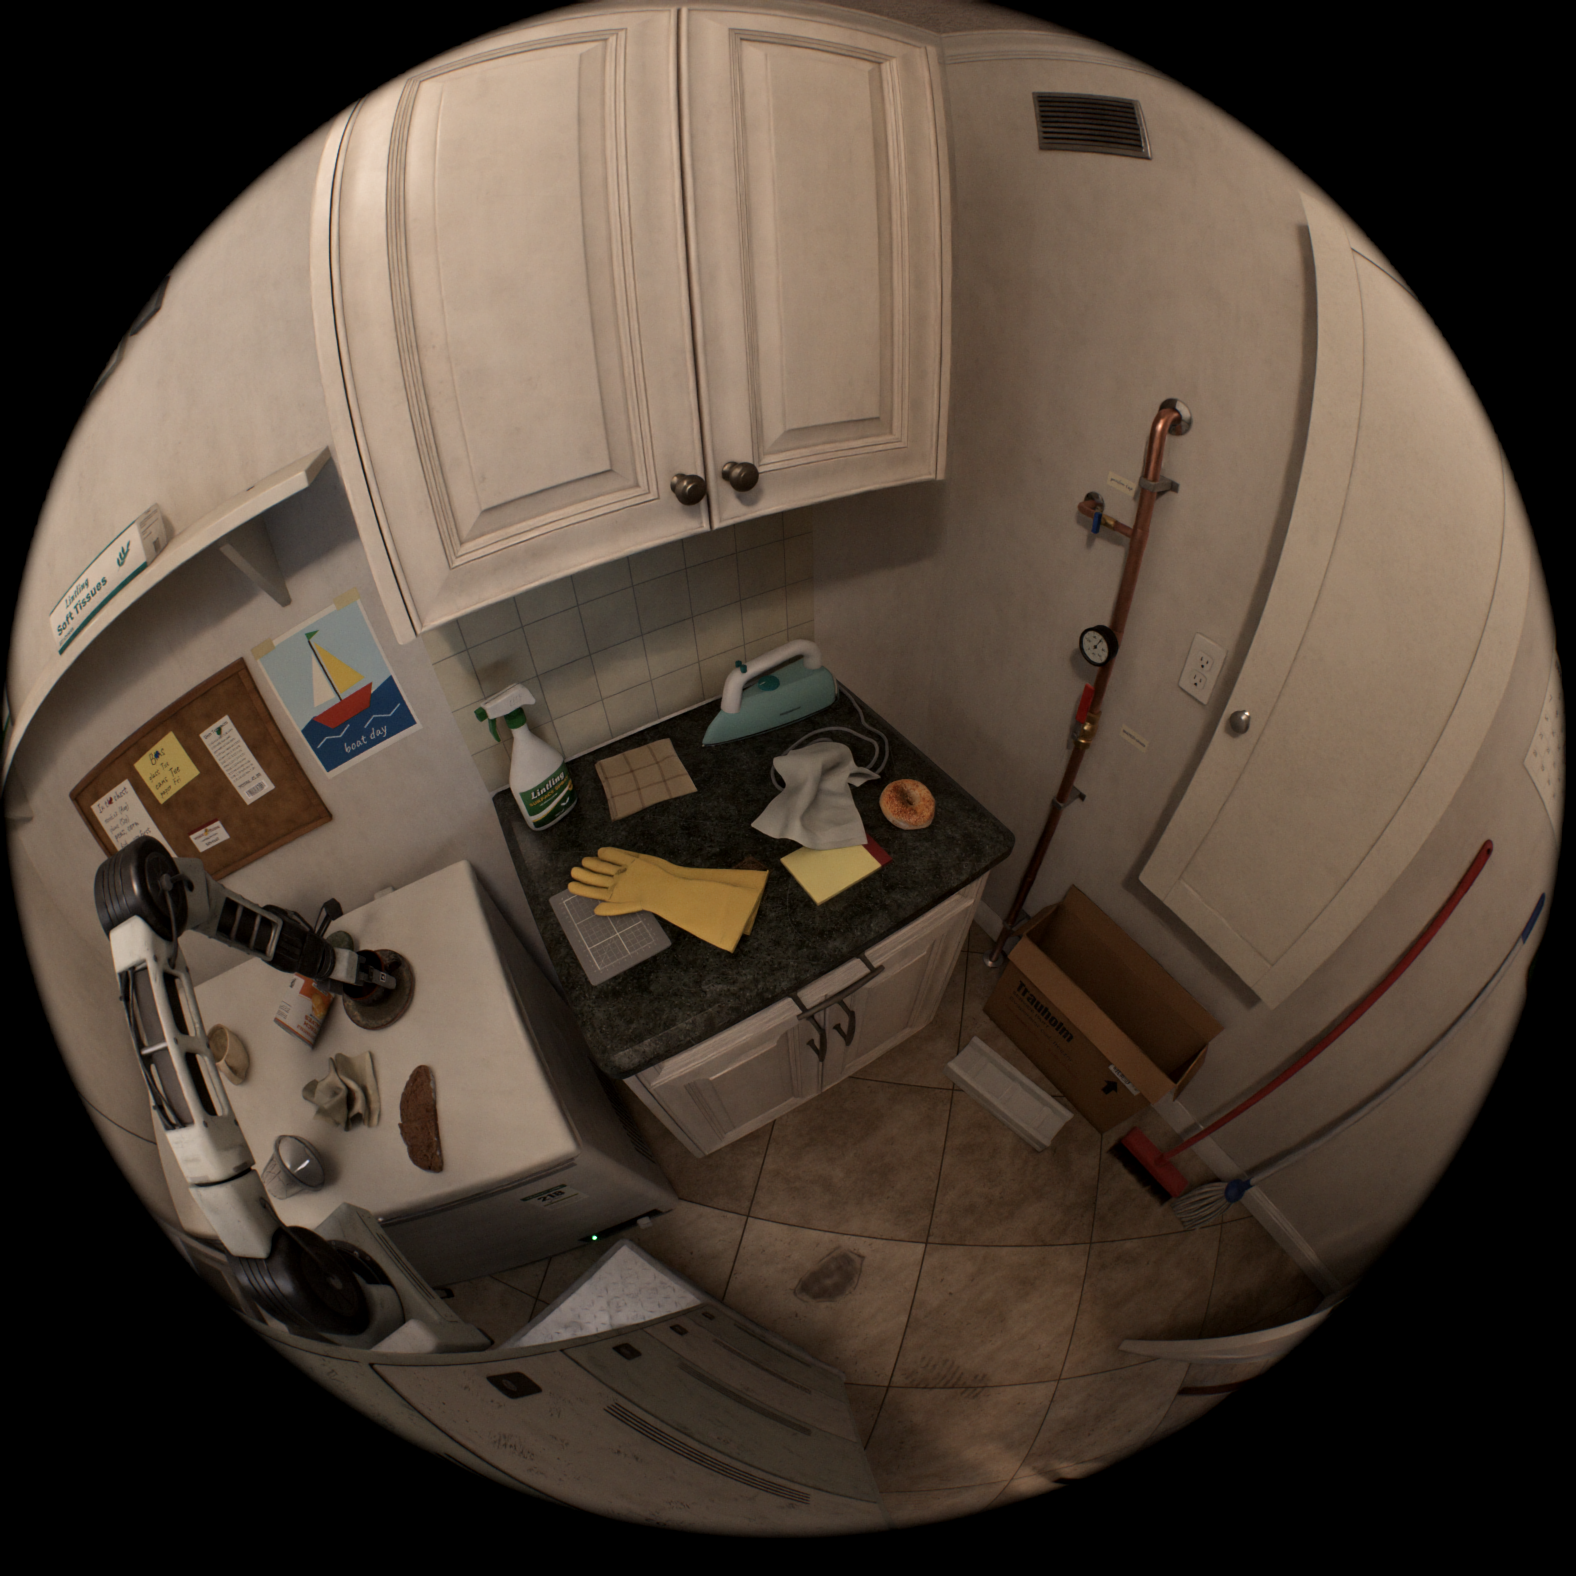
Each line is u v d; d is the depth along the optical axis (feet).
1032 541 3.767
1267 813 2.376
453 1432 0.287
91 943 1.852
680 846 3.276
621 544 2.026
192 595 1.836
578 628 3.311
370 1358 0.380
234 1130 0.896
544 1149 2.227
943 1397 2.585
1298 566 1.794
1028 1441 1.902
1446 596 1.130
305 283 1.351
